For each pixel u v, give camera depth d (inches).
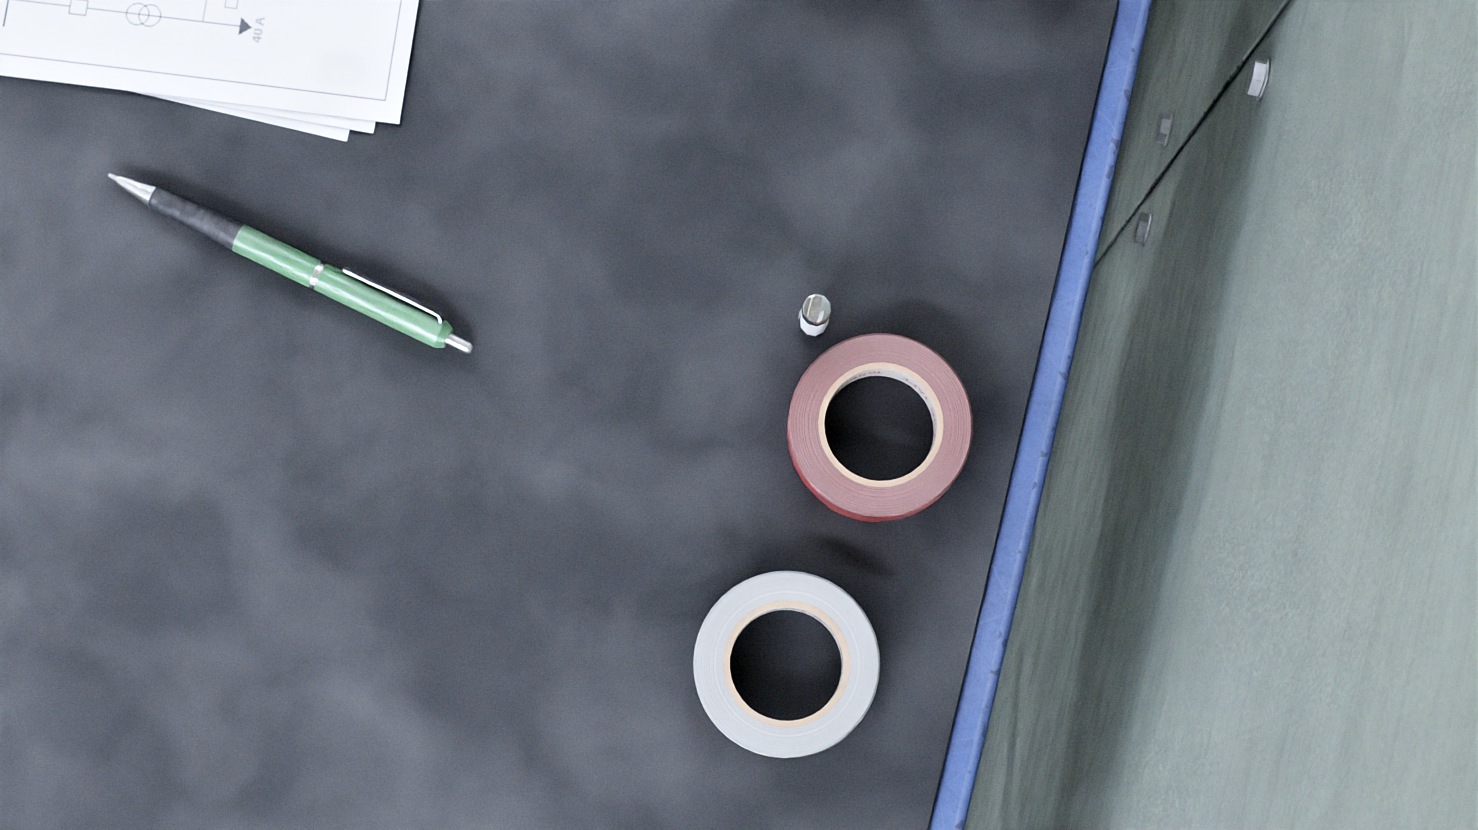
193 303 39.82
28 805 38.92
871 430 39.65
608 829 38.93
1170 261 52.26
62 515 39.43
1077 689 50.75
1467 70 29.15
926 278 39.92
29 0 40.28
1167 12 64.23
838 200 40.06
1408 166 31.24
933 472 38.84
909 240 39.99
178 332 39.77
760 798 39.00
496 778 39.01
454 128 40.16
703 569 39.39
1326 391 33.12
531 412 39.65
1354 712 27.37
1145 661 42.91
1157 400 49.27
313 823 38.92
